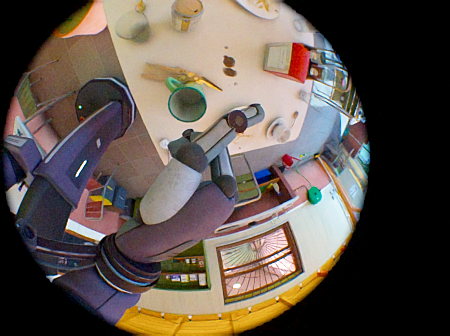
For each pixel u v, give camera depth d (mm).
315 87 738
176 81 256
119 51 195
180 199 60
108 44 512
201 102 294
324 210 1029
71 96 730
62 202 246
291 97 306
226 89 308
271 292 566
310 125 1211
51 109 717
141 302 817
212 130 72
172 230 56
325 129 1256
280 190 1615
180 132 410
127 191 2020
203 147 68
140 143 1295
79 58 497
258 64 240
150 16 135
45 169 181
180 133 413
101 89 612
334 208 878
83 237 966
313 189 1336
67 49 359
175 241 57
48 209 166
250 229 1550
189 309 711
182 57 237
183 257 1362
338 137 1442
